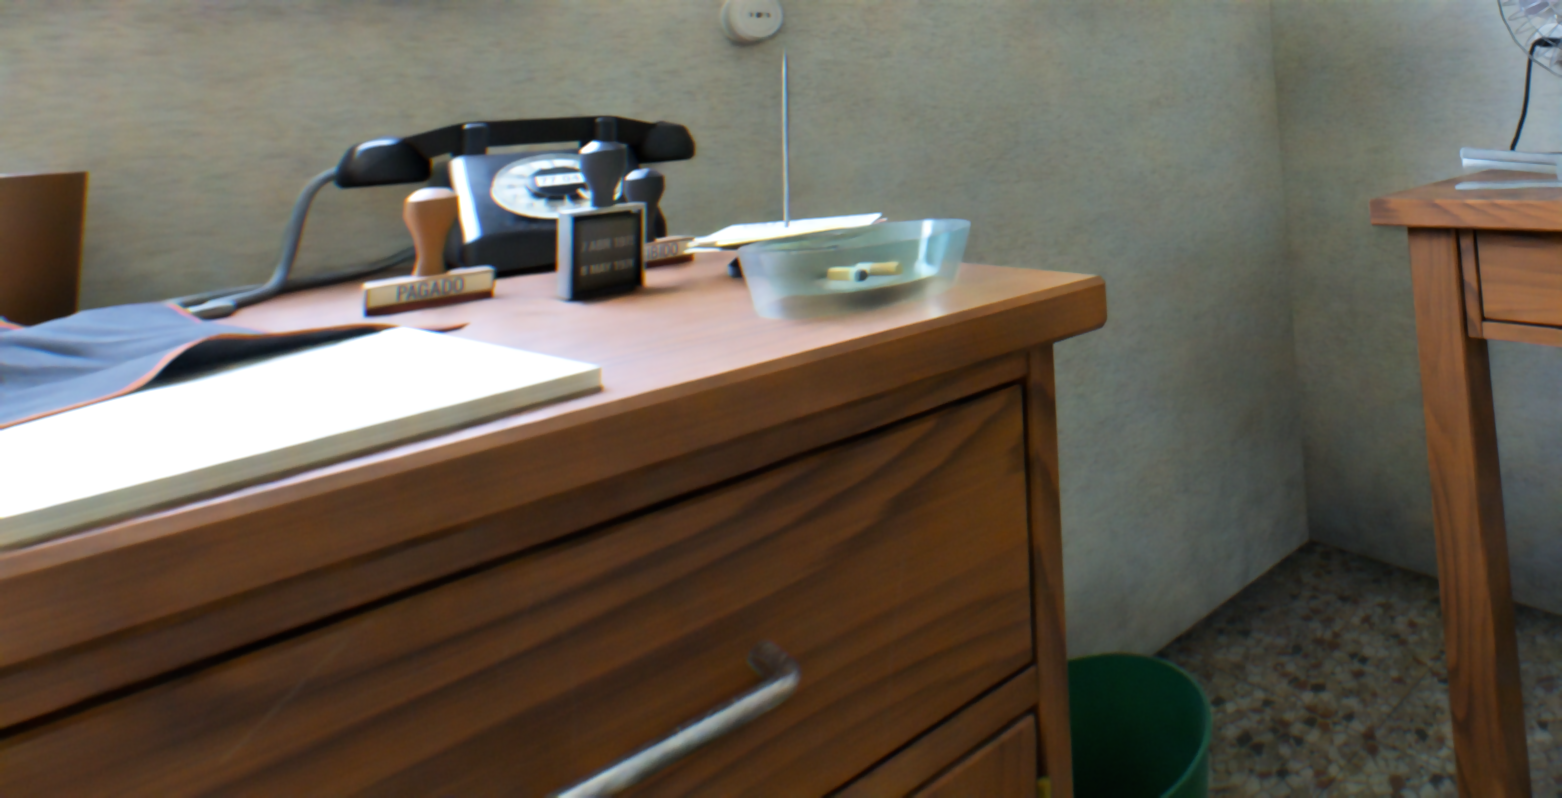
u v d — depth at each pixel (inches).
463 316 19.96
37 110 25.72
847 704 14.94
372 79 31.17
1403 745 45.32
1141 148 59.07
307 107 29.87
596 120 31.64
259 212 28.75
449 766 11.22
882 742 15.29
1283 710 48.59
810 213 42.08
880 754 15.24
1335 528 65.88
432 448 10.87
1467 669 37.19
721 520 13.86
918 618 16.04
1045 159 52.95
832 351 14.59
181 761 9.65
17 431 11.83
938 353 15.96
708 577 13.63
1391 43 64.72
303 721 10.34
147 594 9.03
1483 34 60.26
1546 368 56.57
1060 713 18.03
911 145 46.47
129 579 8.96
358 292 25.17
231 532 9.50
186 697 9.73
